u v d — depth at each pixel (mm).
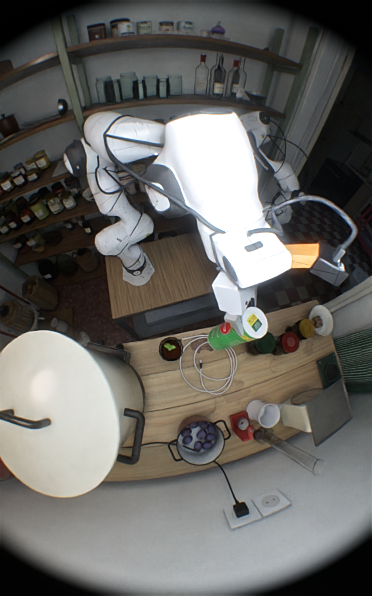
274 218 175
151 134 263
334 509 146
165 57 469
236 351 693
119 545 174
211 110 108
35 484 180
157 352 686
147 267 901
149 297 922
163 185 184
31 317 1175
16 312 1170
